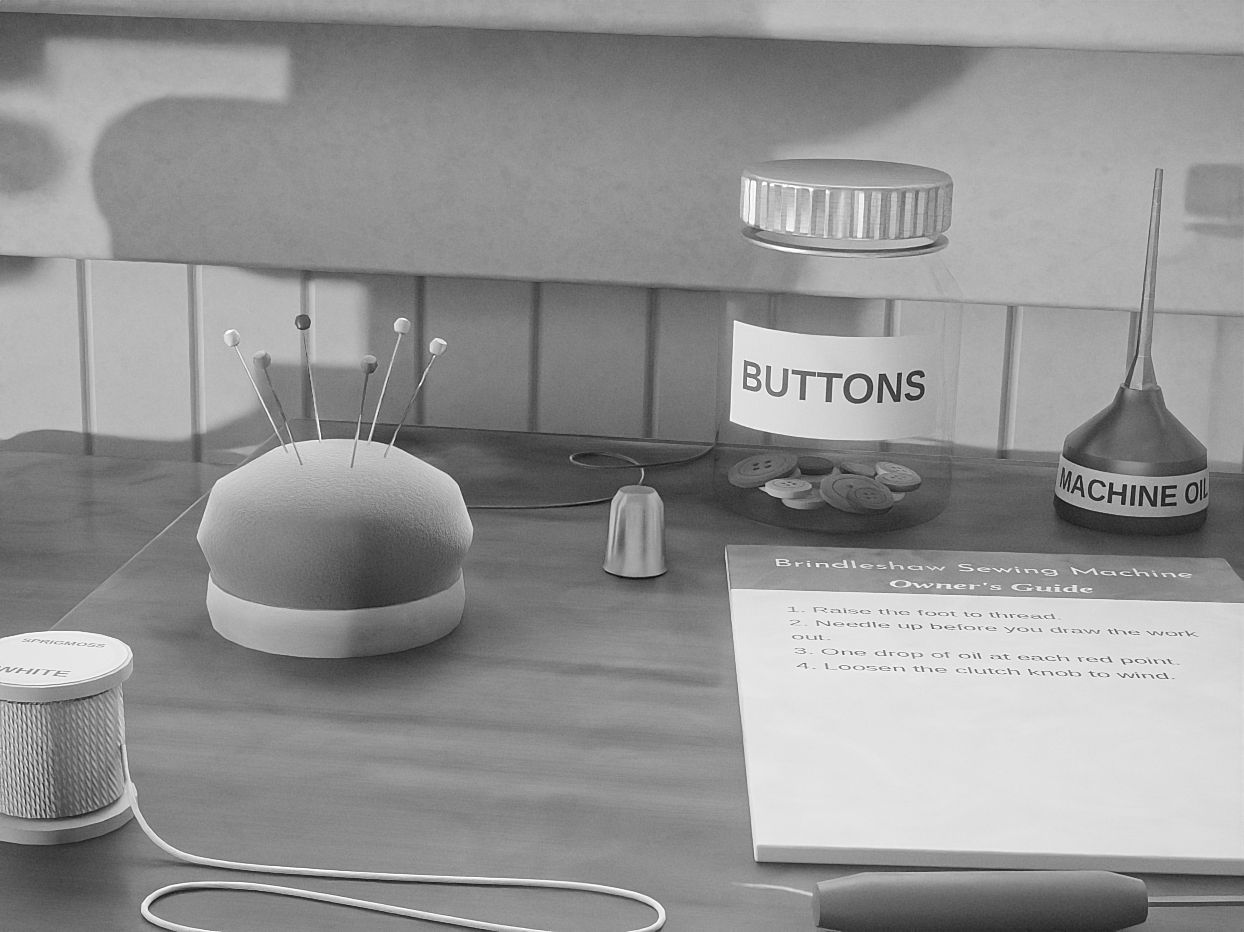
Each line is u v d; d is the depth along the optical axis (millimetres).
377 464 570
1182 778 488
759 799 472
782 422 659
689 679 550
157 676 543
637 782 489
